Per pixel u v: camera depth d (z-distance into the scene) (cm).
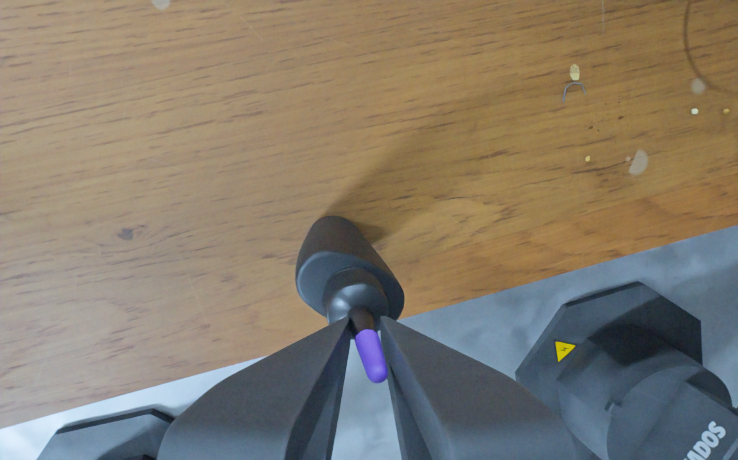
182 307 24.2
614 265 44.2
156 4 20.6
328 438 10.8
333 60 22.2
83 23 20.4
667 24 24.1
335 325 13.0
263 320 25.0
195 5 20.8
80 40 20.5
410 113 23.4
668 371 38.0
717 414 35.1
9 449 40.2
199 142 22.3
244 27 21.3
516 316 44.1
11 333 23.3
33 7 20.0
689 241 44.8
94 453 40.4
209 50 21.4
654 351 40.2
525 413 7.2
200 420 7.1
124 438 40.5
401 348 10.8
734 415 34.0
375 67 22.6
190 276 23.8
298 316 25.2
